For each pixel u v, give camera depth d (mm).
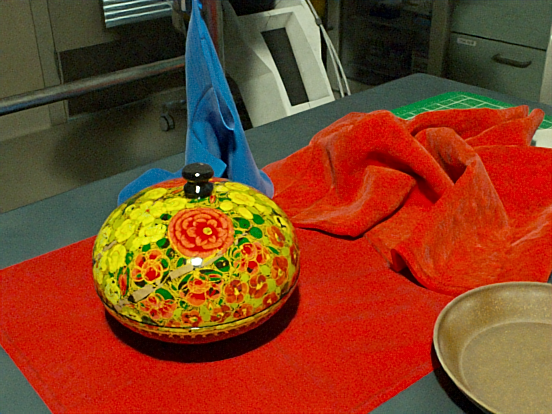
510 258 543
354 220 584
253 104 1165
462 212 552
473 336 466
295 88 1180
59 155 2633
